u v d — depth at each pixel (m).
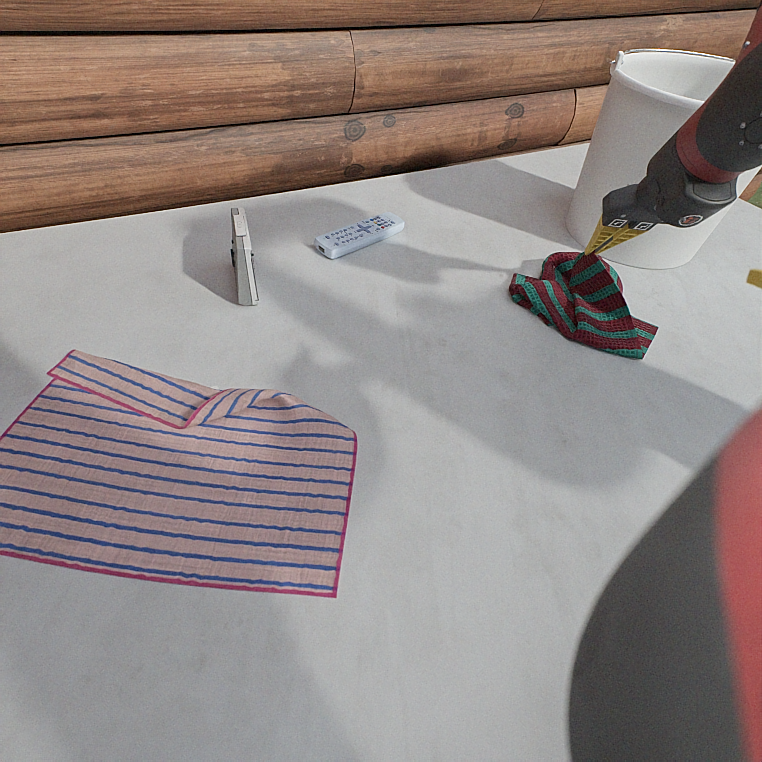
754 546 0.079
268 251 0.869
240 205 0.972
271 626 0.448
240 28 0.871
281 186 1.092
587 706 0.123
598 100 1.402
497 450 0.607
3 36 0.743
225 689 0.413
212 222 0.919
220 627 0.444
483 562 0.506
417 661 0.438
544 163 1.247
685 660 0.090
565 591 0.493
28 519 0.497
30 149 0.842
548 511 0.554
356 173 1.164
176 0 0.788
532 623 0.469
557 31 1.190
